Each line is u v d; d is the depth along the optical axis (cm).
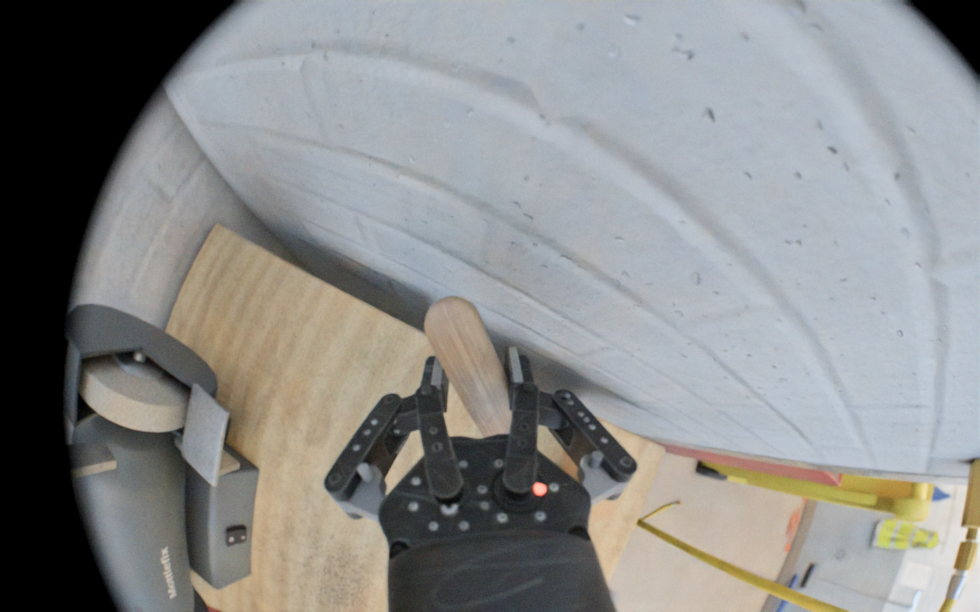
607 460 12.2
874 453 19.7
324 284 23.0
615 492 12.7
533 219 13.2
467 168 10.6
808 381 15.8
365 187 13.4
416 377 27.2
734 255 10.1
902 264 5.2
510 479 9.7
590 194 10.3
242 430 18.0
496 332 36.3
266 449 19.4
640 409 46.2
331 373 23.4
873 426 15.6
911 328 6.8
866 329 8.9
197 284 14.0
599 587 6.8
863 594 118.8
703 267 11.7
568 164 9.1
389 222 17.4
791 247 8.1
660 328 19.0
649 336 20.8
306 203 16.6
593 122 7.0
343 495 8.3
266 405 19.8
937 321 5.3
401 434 12.9
